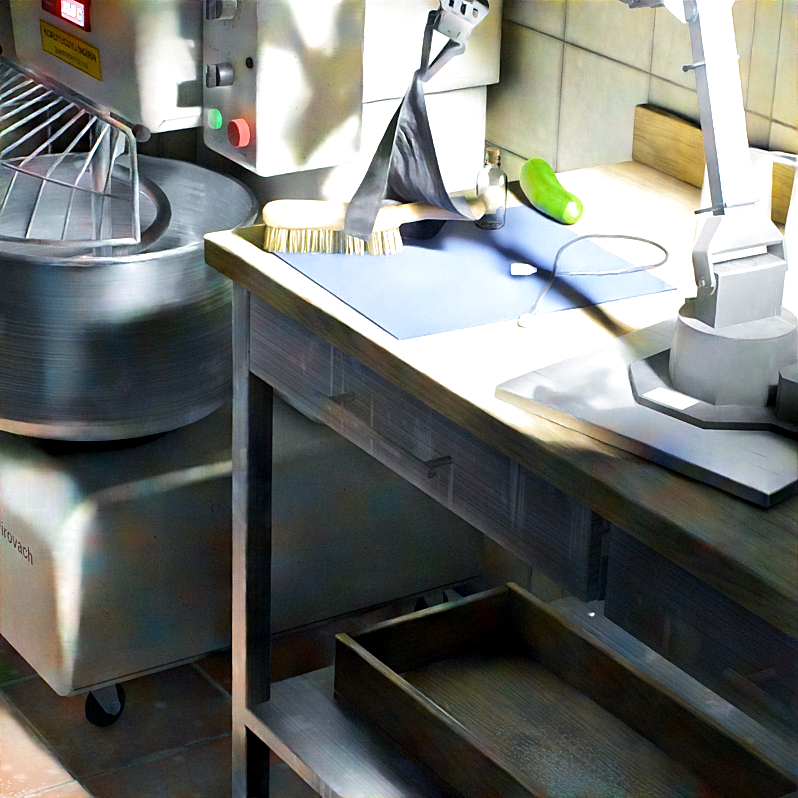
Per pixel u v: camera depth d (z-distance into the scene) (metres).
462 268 2.649
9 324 3.046
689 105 2.996
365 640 2.979
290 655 3.541
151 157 3.423
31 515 3.163
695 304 2.251
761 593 1.954
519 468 2.298
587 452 2.183
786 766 2.882
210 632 3.295
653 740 2.890
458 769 2.764
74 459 3.205
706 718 2.796
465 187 3.324
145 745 3.282
